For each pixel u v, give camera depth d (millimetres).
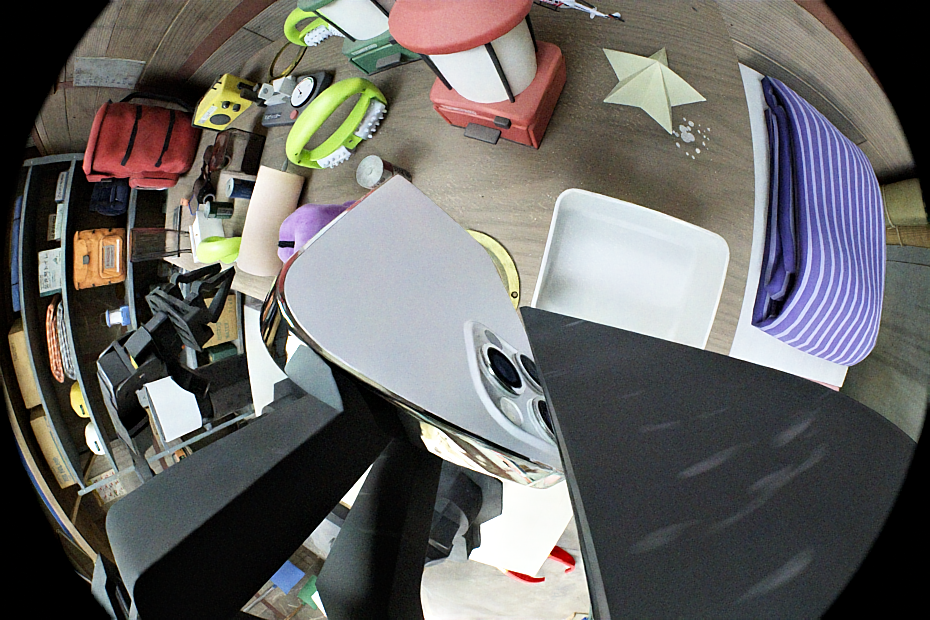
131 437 145
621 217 237
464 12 107
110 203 623
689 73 189
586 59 228
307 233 237
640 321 257
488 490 475
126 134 258
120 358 153
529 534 475
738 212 205
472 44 124
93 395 682
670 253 237
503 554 505
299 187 348
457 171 298
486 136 253
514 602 1398
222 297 277
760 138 237
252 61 402
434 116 295
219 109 367
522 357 76
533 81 197
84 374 572
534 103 201
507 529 489
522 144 268
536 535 470
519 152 274
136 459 170
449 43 123
